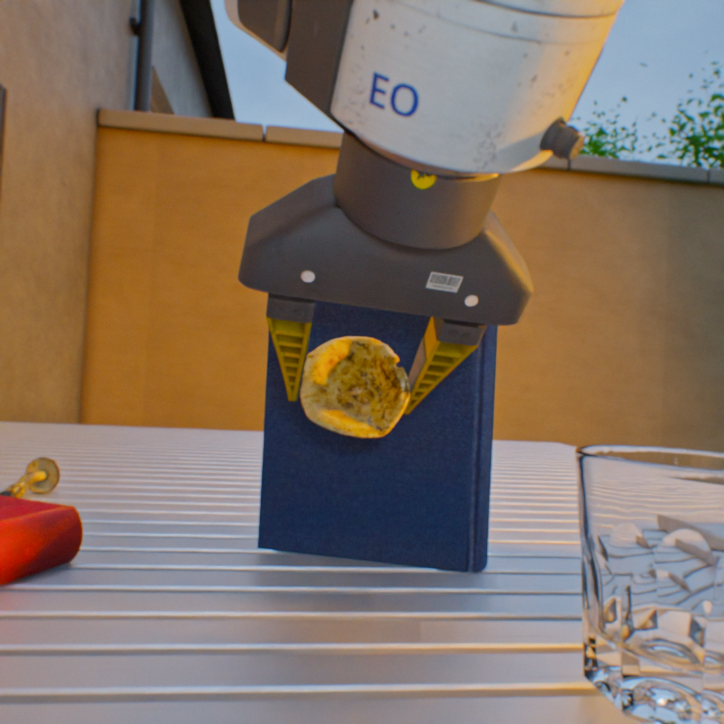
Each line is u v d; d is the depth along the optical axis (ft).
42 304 6.137
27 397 5.898
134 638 0.907
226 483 2.244
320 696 0.790
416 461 1.336
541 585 1.242
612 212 8.316
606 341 8.268
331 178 0.790
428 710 0.747
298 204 0.779
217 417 7.621
